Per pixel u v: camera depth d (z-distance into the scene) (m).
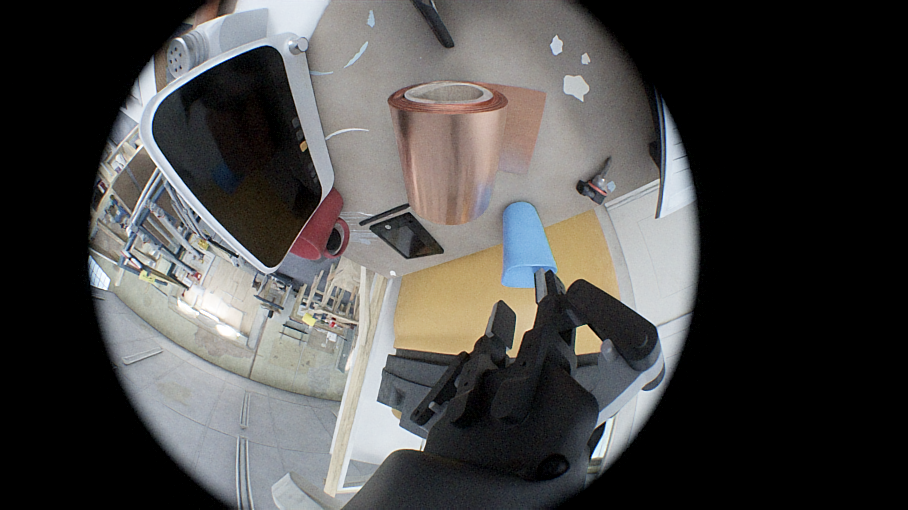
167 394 1.120
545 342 0.059
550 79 0.097
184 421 0.946
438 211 0.162
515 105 0.132
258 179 0.140
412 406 0.363
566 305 0.069
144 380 0.869
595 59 0.056
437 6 0.076
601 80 0.068
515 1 0.051
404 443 1.062
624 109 0.072
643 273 0.487
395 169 0.239
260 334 4.752
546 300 0.079
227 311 4.315
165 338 2.643
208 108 0.070
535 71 0.098
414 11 0.083
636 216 0.589
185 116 0.057
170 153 0.058
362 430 1.097
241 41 0.076
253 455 1.260
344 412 0.877
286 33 0.088
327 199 0.276
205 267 4.205
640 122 0.067
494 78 0.119
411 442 1.069
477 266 0.443
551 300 0.077
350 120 0.189
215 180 0.100
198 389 1.949
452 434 0.060
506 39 0.085
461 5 0.071
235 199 0.123
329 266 2.996
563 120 0.123
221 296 4.319
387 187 0.270
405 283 0.675
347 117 0.186
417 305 0.533
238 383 3.368
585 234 0.372
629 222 0.632
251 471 0.931
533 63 0.093
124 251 0.626
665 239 0.378
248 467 0.932
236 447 1.217
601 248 0.359
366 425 1.123
